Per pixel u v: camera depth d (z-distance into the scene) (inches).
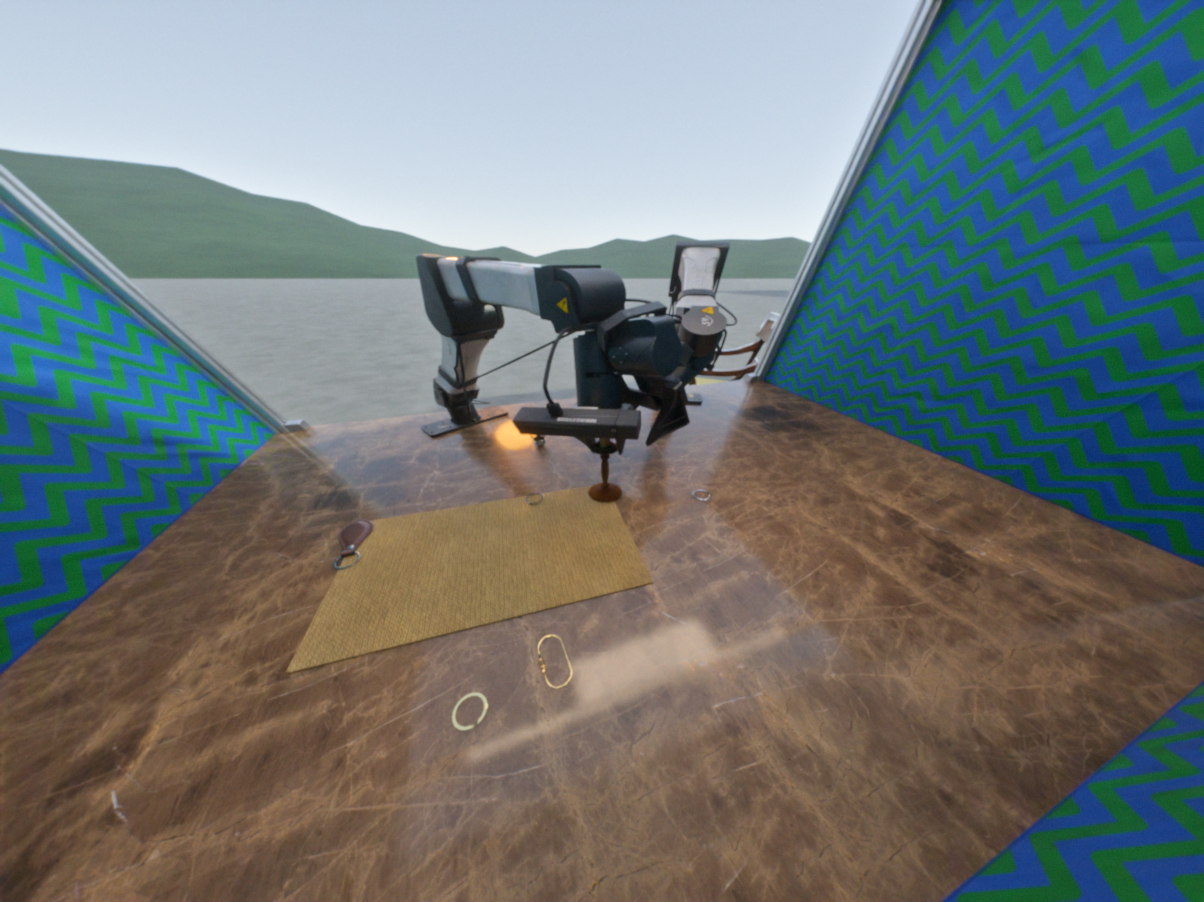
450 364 21.16
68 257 16.18
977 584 15.04
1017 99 17.42
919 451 25.77
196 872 7.71
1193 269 14.35
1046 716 10.65
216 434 21.58
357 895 7.46
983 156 19.07
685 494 20.54
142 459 17.10
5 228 14.55
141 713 10.35
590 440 16.70
